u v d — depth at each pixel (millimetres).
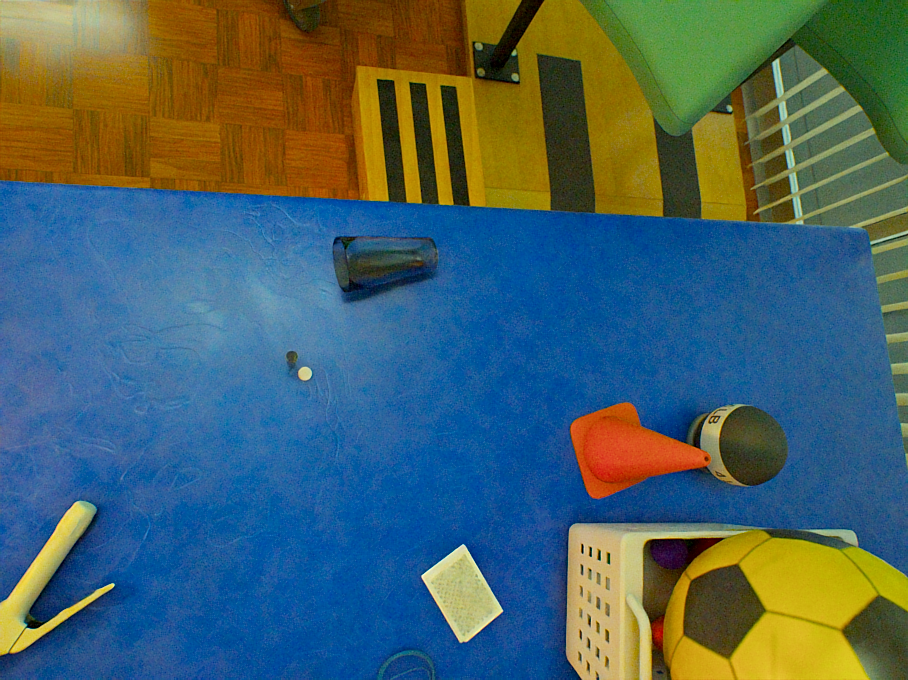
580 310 961
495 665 827
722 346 1058
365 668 765
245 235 788
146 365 724
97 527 683
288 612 742
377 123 1210
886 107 1093
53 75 1141
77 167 1134
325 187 1304
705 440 930
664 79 876
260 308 781
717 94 825
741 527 883
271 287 790
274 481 757
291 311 795
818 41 1091
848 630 510
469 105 1295
